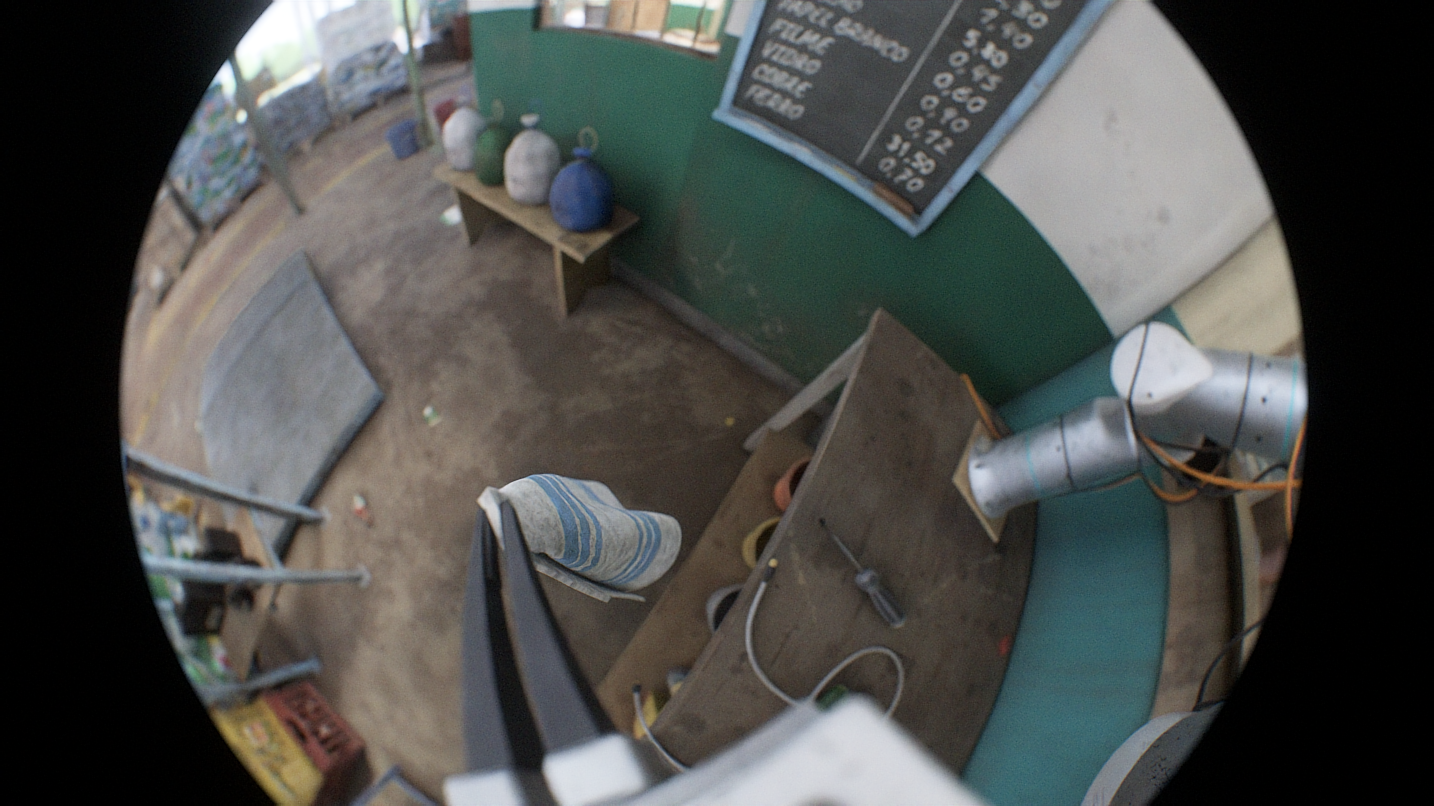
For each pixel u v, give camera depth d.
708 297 1.329
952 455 0.515
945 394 0.571
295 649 0.427
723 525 0.952
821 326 1.130
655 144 0.878
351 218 1.248
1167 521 0.205
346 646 0.570
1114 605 0.246
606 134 0.915
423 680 0.654
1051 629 0.345
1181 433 0.149
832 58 0.462
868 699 0.316
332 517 0.751
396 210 1.364
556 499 0.167
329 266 1.096
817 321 1.124
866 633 0.356
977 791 0.209
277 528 0.548
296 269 0.953
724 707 0.285
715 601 0.719
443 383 1.115
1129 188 0.254
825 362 1.250
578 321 1.383
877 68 0.435
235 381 0.594
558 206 0.912
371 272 1.176
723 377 1.452
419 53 2.175
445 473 0.995
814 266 0.963
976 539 0.459
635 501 1.159
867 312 0.978
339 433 0.807
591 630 0.936
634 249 1.328
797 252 0.958
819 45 0.449
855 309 0.997
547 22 0.610
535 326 1.321
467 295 1.289
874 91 0.481
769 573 0.355
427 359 1.127
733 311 1.316
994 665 0.365
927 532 0.440
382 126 1.707
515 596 0.066
